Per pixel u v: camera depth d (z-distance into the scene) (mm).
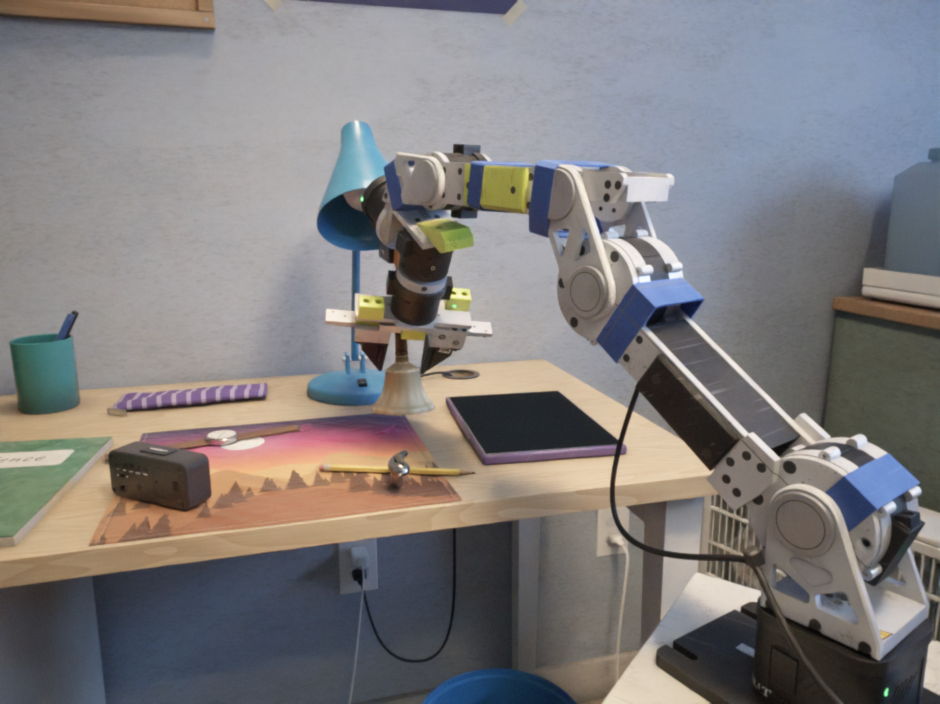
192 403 1052
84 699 1119
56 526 682
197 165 1145
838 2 1389
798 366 1536
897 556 459
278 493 751
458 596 1426
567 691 1526
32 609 909
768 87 1386
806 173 1446
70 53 1070
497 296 1323
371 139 968
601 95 1300
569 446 852
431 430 950
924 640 472
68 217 1112
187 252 1167
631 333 563
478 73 1234
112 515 702
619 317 570
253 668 1340
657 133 1344
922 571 1105
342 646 1380
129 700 1289
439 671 1449
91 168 1107
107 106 1096
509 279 1323
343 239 973
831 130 1442
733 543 1412
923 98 1484
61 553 632
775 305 1489
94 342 1156
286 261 1210
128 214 1133
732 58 1354
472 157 745
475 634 1454
